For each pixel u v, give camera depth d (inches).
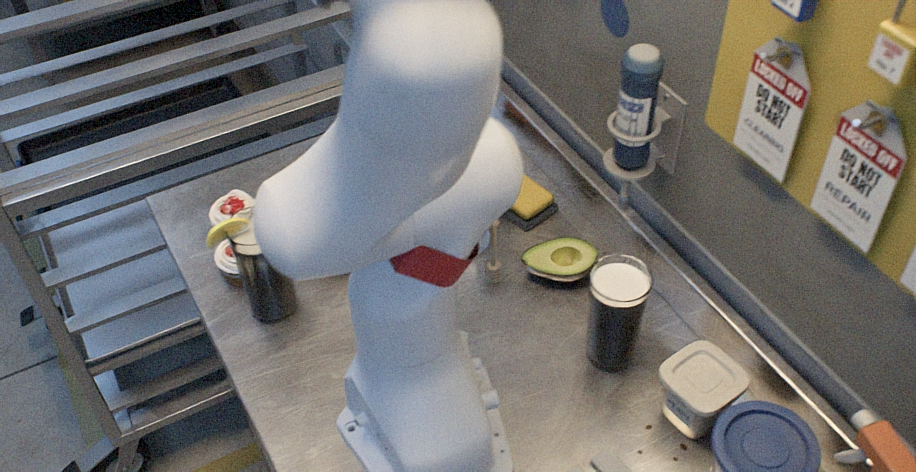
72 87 55.29
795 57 32.82
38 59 112.42
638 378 44.26
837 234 34.91
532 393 43.74
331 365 45.03
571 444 41.80
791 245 37.51
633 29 41.63
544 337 46.04
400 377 38.39
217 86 106.48
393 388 38.67
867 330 35.41
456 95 23.65
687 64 39.12
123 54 123.88
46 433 83.04
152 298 68.30
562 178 52.57
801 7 30.82
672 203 44.10
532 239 50.75
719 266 42.59
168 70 56.99
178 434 82.79
